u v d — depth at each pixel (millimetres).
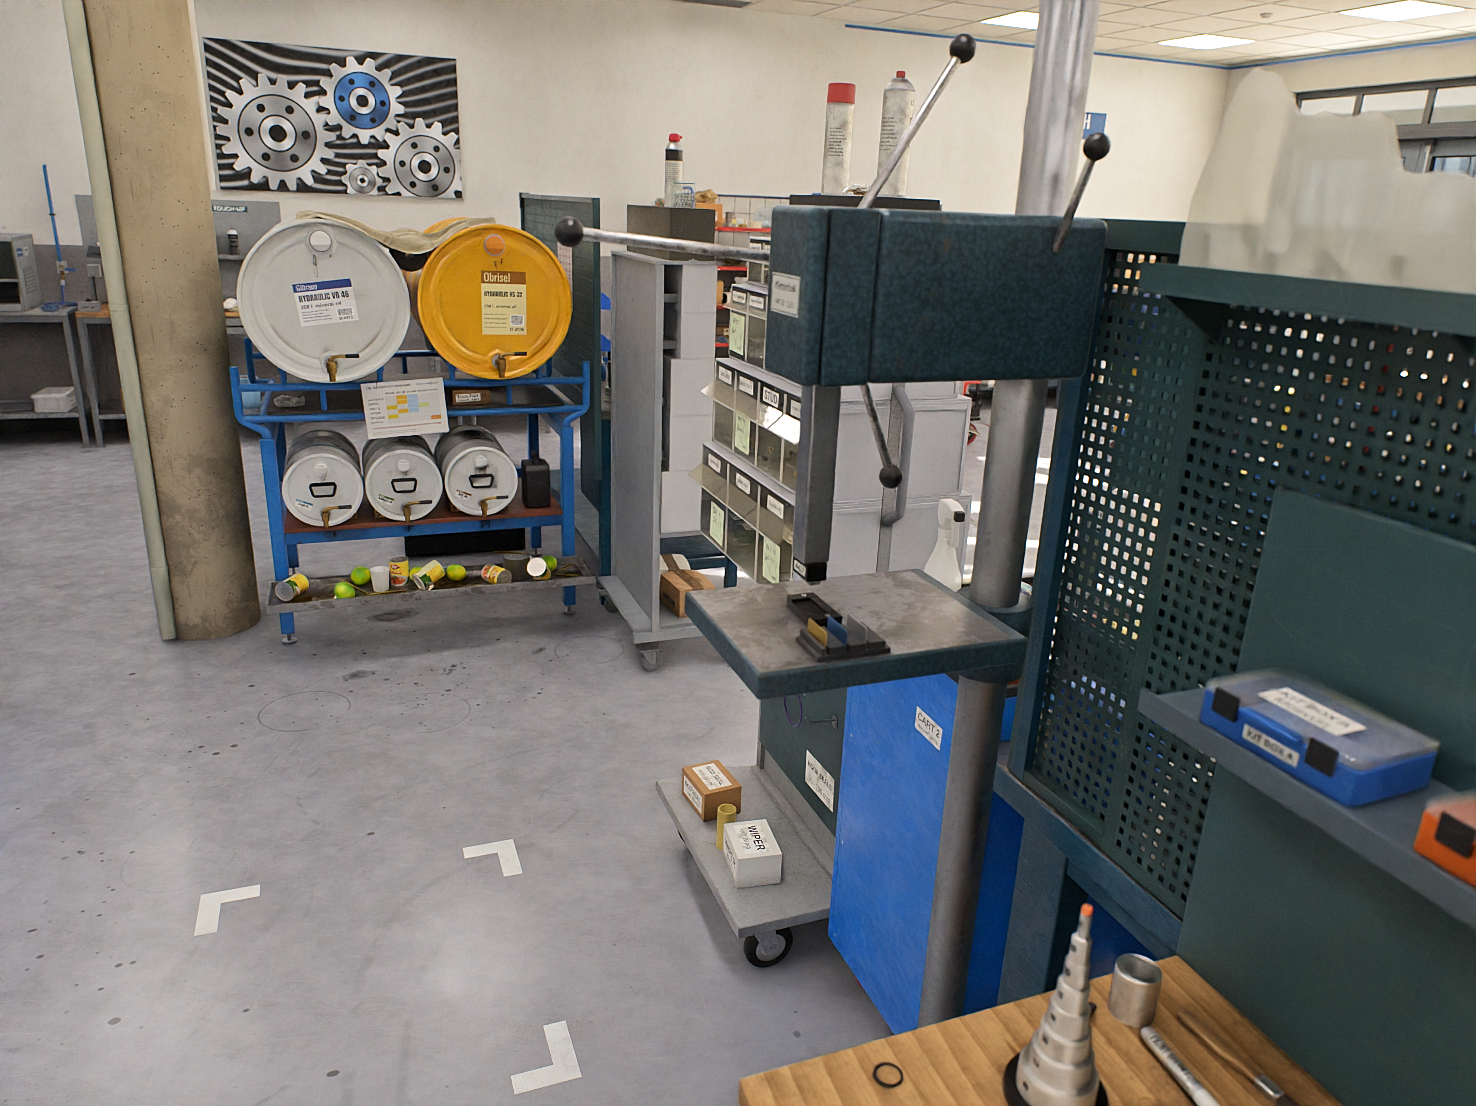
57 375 7232
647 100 8088
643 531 4023
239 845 2862
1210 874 1204
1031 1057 1038
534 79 7746
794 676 1212
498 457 4179
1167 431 1315
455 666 3988
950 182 9253
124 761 3247
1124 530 1403
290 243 3627
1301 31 8080
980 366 1262
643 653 3970
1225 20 7765
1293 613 1068
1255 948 1150
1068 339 1297
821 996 2405
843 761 2257
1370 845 838
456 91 7553
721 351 8968
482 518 4230
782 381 2257
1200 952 1229
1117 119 9671
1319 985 1075
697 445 3807
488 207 7911
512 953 2500
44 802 3019
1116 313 1384
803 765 2644
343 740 3424
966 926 1609
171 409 3827
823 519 1299
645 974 2450
